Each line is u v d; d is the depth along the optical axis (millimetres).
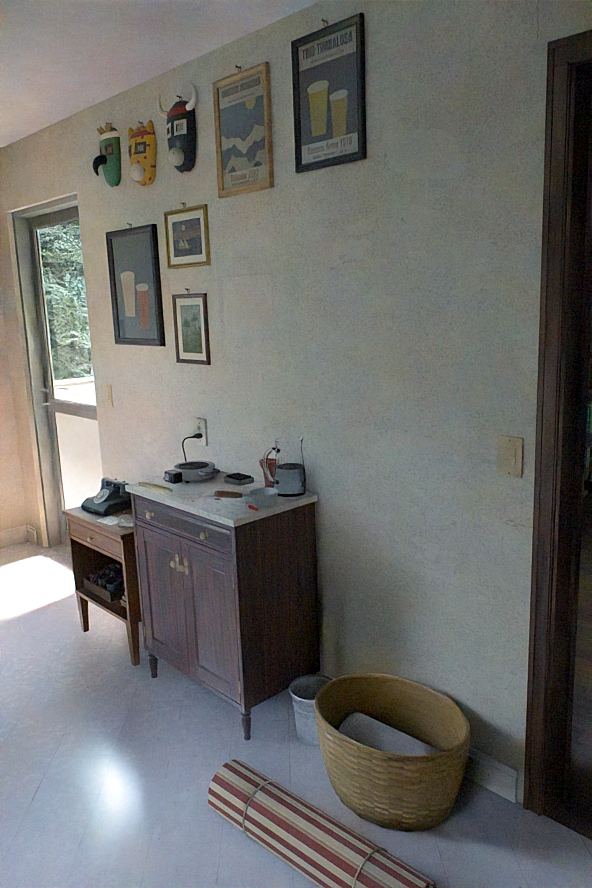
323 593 2692
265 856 2006
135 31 2439
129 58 2707
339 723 2400
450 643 2280
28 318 4365
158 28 2420
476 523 2132
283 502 2511
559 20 1716
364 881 1741
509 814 2132
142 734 2596
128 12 2276
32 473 4585
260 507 2461
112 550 3036
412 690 2361
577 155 1763
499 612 2123
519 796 2178
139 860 2007
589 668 2934
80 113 3423
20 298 4351
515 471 1997
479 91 1898
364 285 2300
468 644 2227
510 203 1886
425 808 2029
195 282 2965
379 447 2366
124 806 2226
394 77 2087
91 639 3349
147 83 2986
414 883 1701
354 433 2439
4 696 2882
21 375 4458
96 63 2749
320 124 2315
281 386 2676
